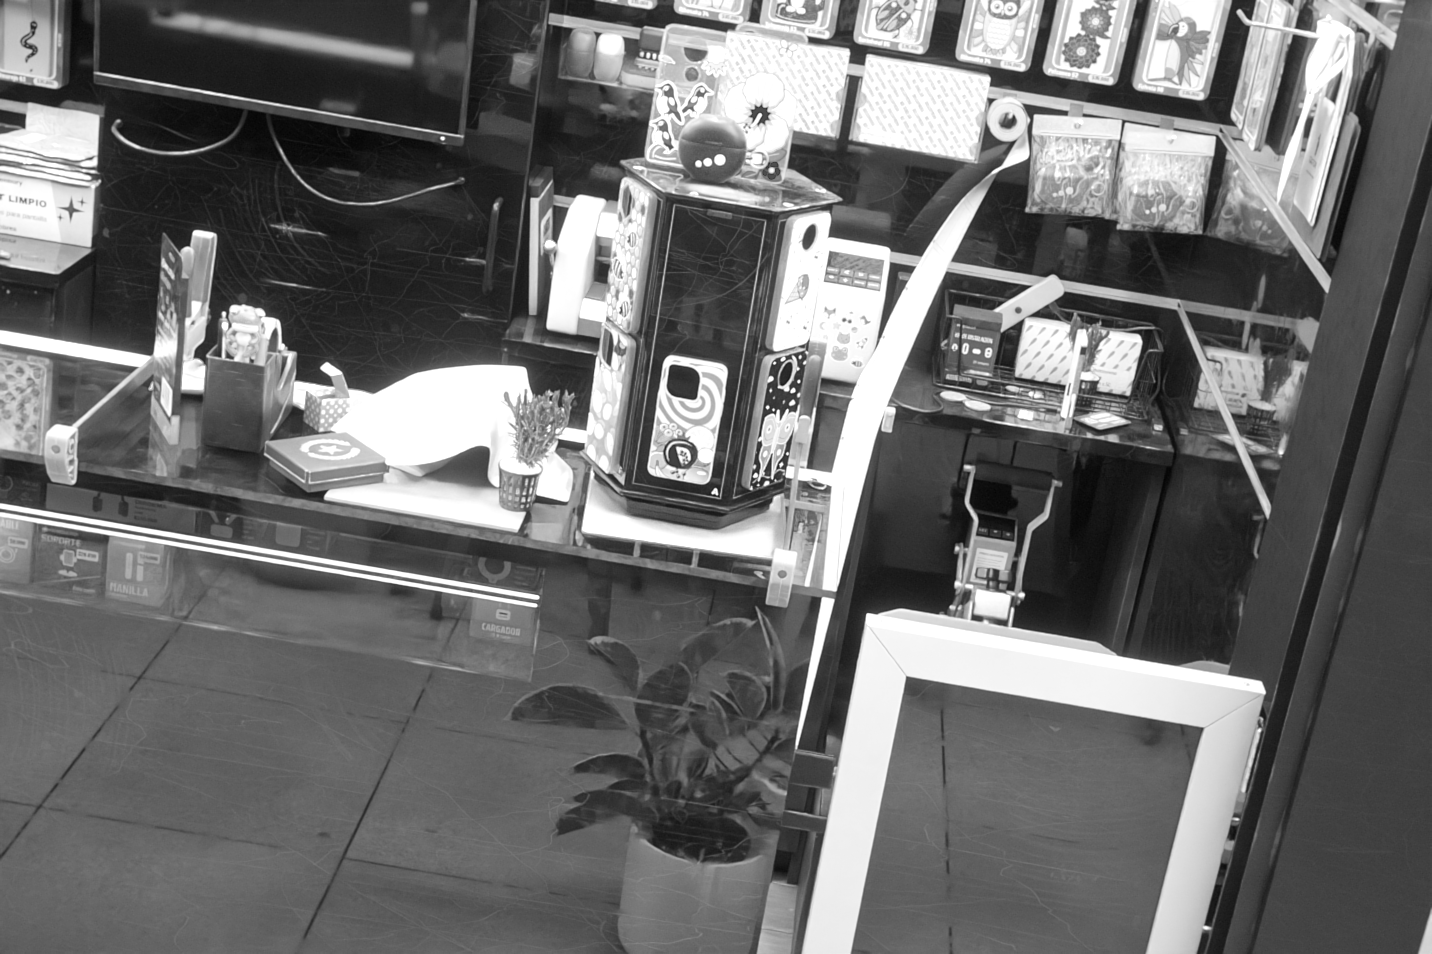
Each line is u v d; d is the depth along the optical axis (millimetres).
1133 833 2470
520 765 2504
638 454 2454
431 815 2534
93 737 2532
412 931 2589
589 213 3508
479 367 2681
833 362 3468
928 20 3480
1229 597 2883
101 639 2489
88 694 2514
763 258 2366
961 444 3768
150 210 3516
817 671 3620
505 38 3381
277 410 2566
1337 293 2591
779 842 3733
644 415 2438
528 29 3374
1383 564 2219
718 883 2537
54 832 2578
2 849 2591
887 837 2495
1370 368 2236
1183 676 2398
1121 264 3642
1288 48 3127
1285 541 2632
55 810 2568
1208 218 3517
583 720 2479
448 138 3368
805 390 2717
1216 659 2897
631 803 2510
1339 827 2321
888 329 3471
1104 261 3642
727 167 2403
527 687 2470
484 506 2452
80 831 2575
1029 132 3580
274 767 2528
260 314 2443
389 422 2536
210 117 3458
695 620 2427
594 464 2530
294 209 3498
